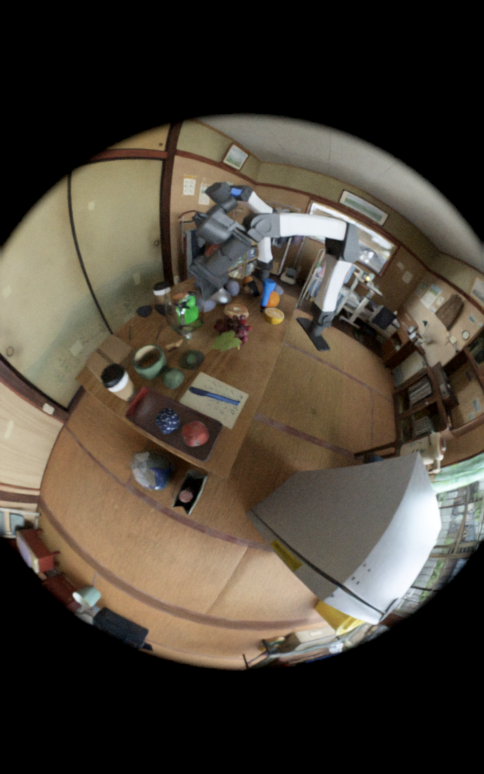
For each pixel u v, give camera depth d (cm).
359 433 121.6
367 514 23.9
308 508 47.0
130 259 81.4
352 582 9.5
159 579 44.5
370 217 90.7
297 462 103.1
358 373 159.2
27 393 38.7
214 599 42.0
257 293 63.0
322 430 117.8
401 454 65.3
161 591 37.7
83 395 95.7
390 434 126.9
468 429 39.7
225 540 71.0
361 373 160.6
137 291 111.6
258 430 110.4
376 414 135.8
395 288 171.4
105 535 51.4
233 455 34.8
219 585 50.7
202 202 89.0
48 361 55.5
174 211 76.0
